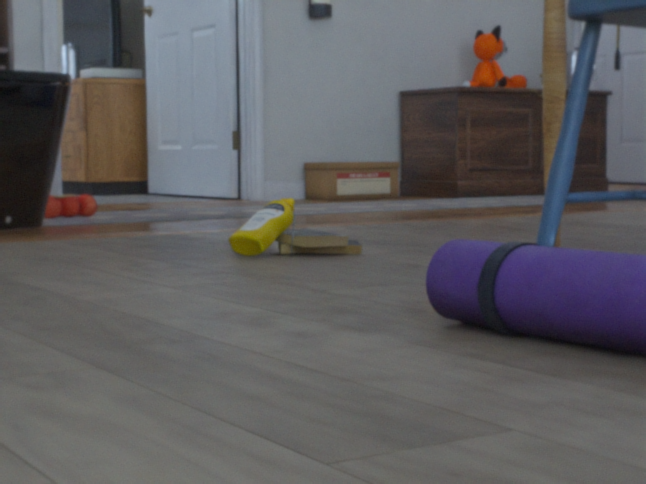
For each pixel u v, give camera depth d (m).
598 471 0.795
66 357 1.257
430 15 5.705
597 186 5.745
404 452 0.850
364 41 5.503
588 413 0.970
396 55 5.610
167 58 5.760
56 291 1.859
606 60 7.240
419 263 2.267
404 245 2.701
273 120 5.261
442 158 5.357
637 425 0.926
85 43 6.552
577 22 6.226
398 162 5.368
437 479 0.779
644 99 7.005
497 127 5.376
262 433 0.911
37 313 1.605
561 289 1.255
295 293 1.805
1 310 1.639
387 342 1.337
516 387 1.078
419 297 1.743
